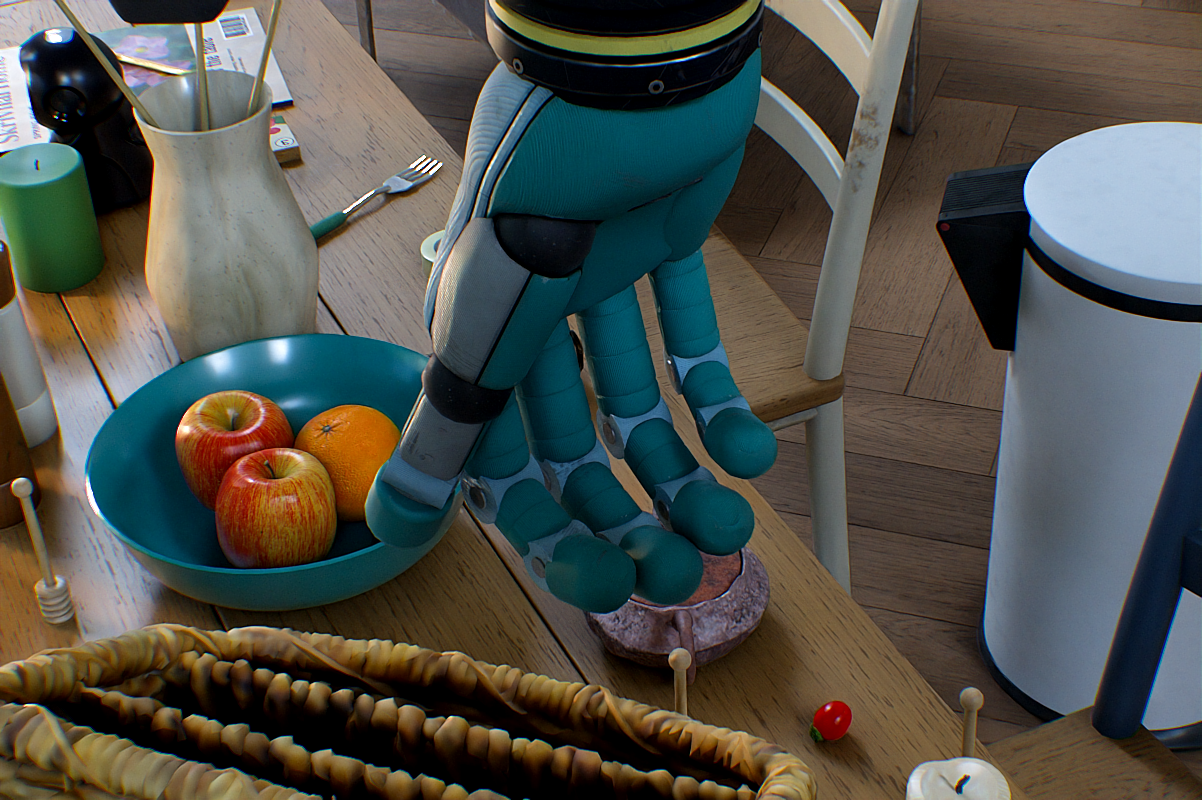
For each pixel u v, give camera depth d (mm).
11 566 1339
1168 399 1916
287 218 1456
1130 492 1992
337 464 1290
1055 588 2113
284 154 1756
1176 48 3479
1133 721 1566
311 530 1245
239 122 1467
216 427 1297
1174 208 1918
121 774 832
